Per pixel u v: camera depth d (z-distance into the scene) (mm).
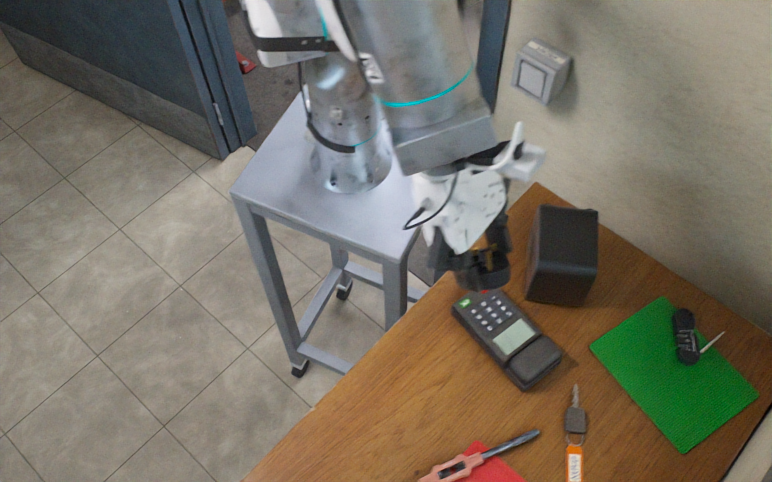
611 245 1194
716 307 1130
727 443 1019
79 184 2559
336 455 1024
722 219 1129
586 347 1100
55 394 2151
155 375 2175
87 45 2438
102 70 2525
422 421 1046
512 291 1154
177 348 2220
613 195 1276
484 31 1216
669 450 1016
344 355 2195
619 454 1015
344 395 1070
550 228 1073
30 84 2820
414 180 735
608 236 1203
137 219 2474
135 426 2094
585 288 1072
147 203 2509
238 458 2039
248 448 2053
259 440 2064
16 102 2772
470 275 806
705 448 1016
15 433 2092
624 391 1063
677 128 1071
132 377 2174
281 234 2429
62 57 2618
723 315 1123
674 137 1087
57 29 2465
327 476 1009
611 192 1274
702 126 1036
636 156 1171
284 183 1360
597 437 1028
